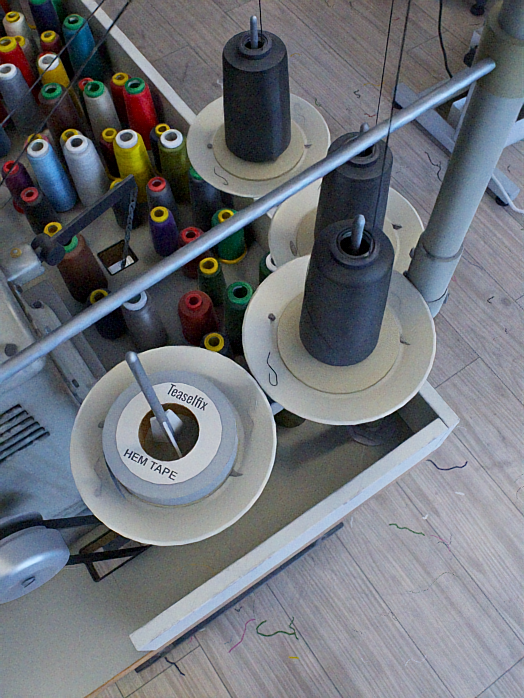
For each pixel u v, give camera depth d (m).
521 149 1.853
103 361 0.800
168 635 0.620
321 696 1.267
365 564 1.374
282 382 0.432
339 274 0.344
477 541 1.387
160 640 0.614
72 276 0.772
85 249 0.754
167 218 0.801
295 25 2.101
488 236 1.725
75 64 0.957
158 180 0.824
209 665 1.296
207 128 0.604
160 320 0.762
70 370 0.649
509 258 1.694
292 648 1.306
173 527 0.391
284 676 1.284
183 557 0.697
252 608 1.341
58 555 0.505
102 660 0.654
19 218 0.898
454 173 0.352
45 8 0.943
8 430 0.451
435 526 1.404
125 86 0.848
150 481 0.384
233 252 0.836
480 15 2.101
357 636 1.313
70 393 0.489
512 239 1.719
